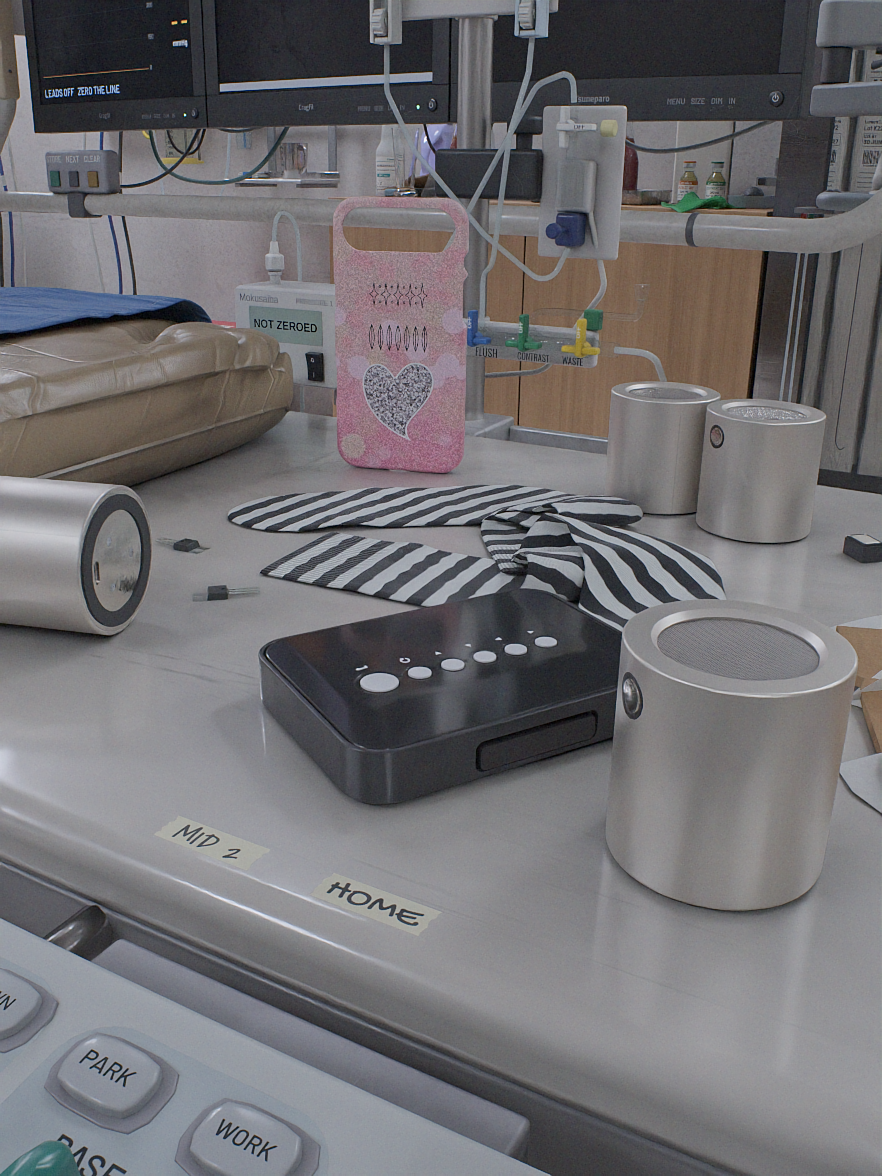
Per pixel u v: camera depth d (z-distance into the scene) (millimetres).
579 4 1154
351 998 266
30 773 332
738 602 302
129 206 1522
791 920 271
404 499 602
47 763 338
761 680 262
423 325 630
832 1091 219
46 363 604
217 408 659
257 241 3681
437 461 658
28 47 1718
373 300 632
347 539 537
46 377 553
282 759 343
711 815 263
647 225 1069
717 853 266
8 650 416
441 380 639
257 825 308
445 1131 198
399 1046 269
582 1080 237
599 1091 235
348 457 670
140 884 295
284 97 1431
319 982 270
